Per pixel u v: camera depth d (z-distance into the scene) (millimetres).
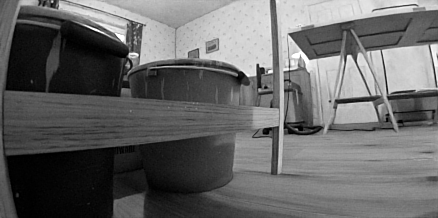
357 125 1963
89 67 179
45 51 135
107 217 217
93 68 185
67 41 151
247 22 3465
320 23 1202
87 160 184
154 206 288
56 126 106
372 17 988
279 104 444
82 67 171
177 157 343
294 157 626
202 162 353
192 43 4320
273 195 320
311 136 1243
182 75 332
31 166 130
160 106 179
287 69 2630
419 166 318
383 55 2137
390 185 268
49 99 102
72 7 2641
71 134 114
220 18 3849
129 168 512
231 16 3683
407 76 1940
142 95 352
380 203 218
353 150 628
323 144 849
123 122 149
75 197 166
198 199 321
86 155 183
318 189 320
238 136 1617
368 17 1000
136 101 159
